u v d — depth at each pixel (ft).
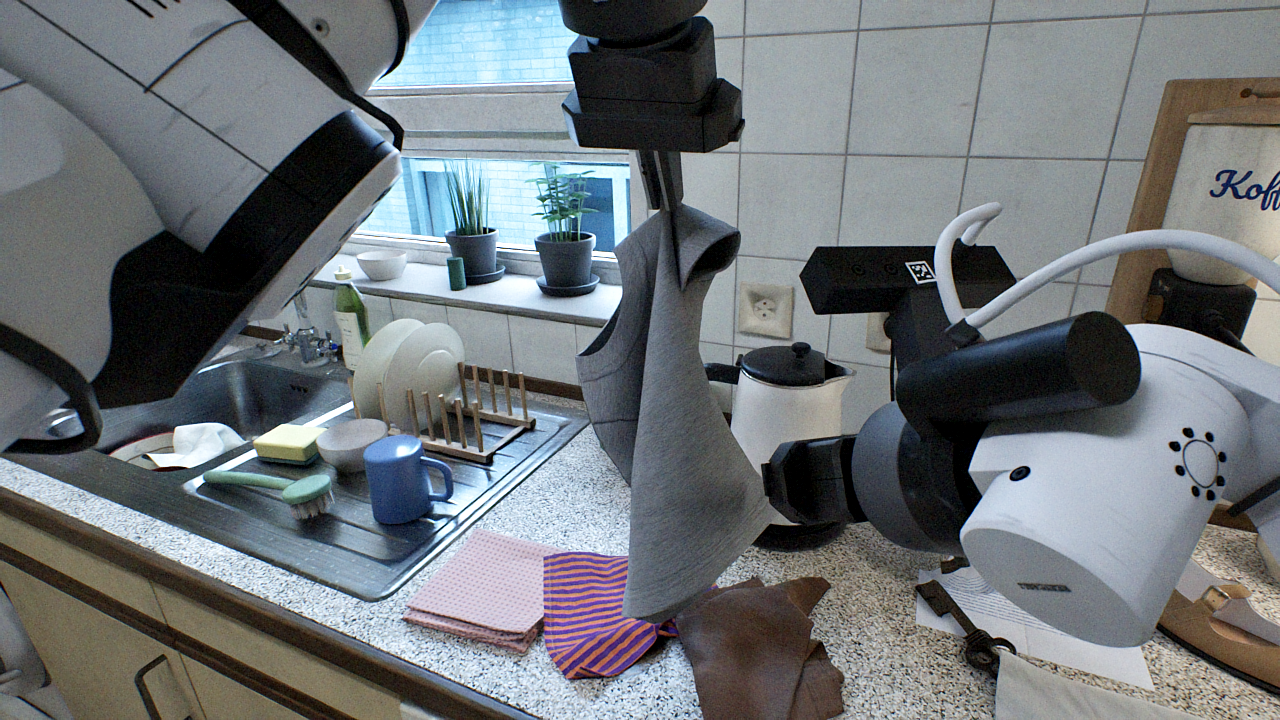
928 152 2.594
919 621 2.138
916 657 2.000
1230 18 2.092
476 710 1.856
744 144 2.887
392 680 1.999
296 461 3.126
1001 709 1.811
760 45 2.710
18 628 3.949
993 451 0.847
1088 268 2.509
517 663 1.991
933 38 2.448
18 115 0.465
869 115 2.634
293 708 2.553
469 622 2.085
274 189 0.577
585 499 2.827
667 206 1.500
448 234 4.226
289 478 3.027
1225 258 0.749
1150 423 0.732
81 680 3.655
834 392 2.390
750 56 2.742
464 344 4.062
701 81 1.211
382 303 4.239
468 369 4.063
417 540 2.586
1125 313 2.436
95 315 0.491
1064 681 1.873
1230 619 2.078
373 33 0.741
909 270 1.115
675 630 2.089
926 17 2.433
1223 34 2.113
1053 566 0.699
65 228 0.463
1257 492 0.804
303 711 2.523
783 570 2.382
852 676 1.935
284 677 2.490
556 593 2.235
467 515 2.709
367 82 0.786
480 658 2.010
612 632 2.024
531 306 3.724
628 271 1.612
